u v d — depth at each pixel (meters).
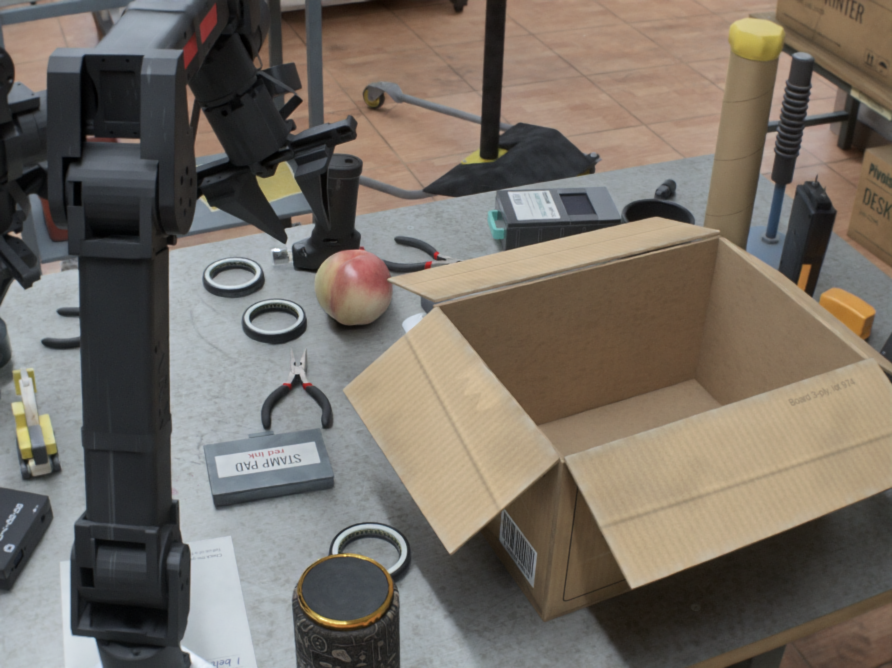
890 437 0.917
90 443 0.791
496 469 0.885
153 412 0.788
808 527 1.048
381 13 4.445
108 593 0.816
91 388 0.783
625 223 1.266
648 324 1.144
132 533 0.801
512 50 4.170
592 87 3.925
